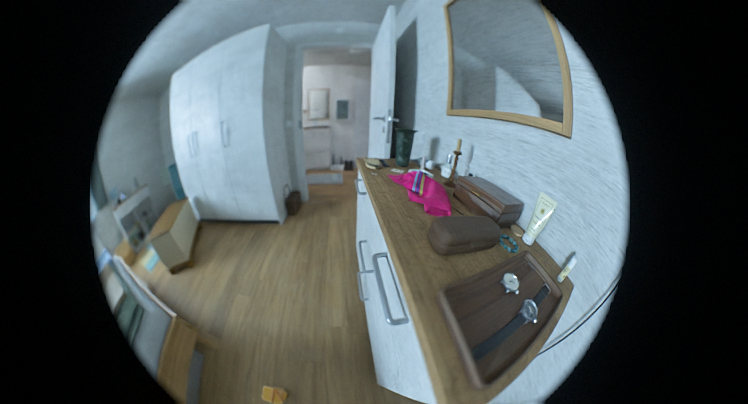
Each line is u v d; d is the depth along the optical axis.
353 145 3.351
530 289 0.122
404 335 0.203
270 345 0.521
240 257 1.064
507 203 0.256
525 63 0.123
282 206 1.577
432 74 0.640
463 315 0.126
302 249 1.262
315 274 1.045
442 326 0.126
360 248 0.593
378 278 0.275
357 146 3.373
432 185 0.449
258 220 1.520
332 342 0.616
